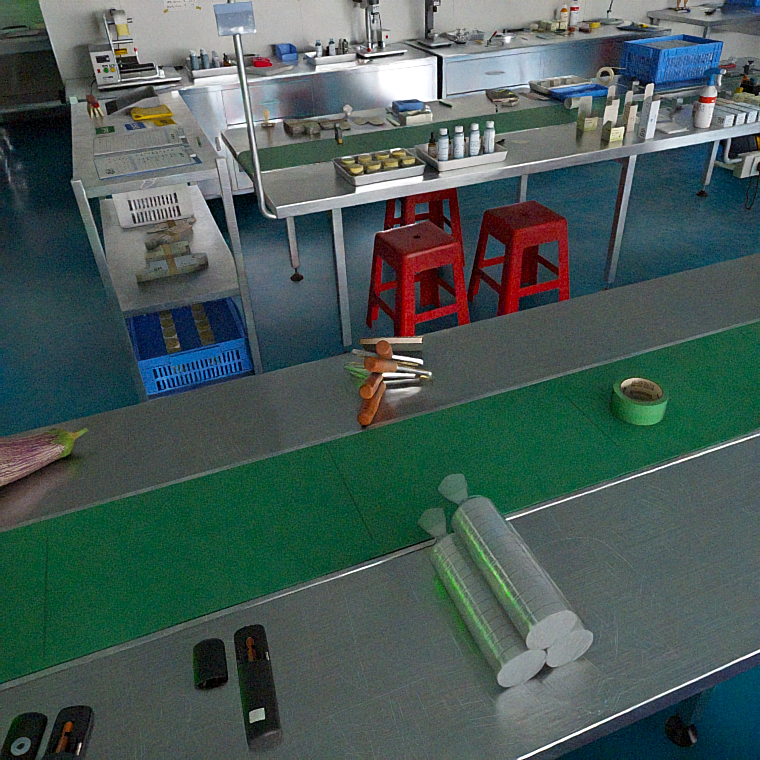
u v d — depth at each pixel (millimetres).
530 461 1227
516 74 4630
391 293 3399
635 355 1492
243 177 4326
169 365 2481
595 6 5302
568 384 1414
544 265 3241
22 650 951
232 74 4158
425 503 1152
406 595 1003
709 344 1516
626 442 1259
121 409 1408
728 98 3201
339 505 1156
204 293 2359
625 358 1484
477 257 3166
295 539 1098
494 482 1187
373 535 1098
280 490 1192
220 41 4475
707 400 1352
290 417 1364
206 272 2495
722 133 2867
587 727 835
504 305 3016
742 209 4097
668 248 3695
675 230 3885
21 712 879
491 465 1222
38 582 1048
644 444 1252
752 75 3622
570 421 1315
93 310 3378
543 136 2872
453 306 2904
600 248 3730
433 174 2532
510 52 4530
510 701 865
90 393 2792
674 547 1057
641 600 980
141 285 2429
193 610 994
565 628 851
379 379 1358
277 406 1395
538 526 1103
